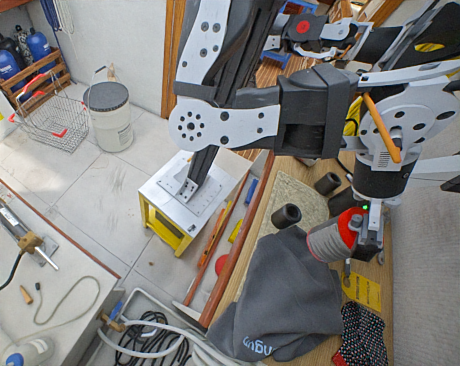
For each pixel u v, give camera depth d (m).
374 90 0.130
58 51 1.529
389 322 0.317
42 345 0.479
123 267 1.077
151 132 1.560
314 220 0.417
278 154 0.194
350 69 0.675
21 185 1.297
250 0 0.126
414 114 0.111
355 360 0.285
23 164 1.381
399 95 0.113
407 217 0.389
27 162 1.390
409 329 0.291
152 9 0.964
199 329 0.866
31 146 1.464
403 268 0.349
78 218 1.200
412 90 0.107
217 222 1.190
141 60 1.297
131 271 1.069
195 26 0.150
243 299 0.326
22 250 0.588
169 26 0.991
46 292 0.601
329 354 0.296
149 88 1.470
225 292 0.349
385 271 0.367
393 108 0.117
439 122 0.108
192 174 0.667
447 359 0.245
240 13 0.134
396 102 0.116
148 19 1.025
